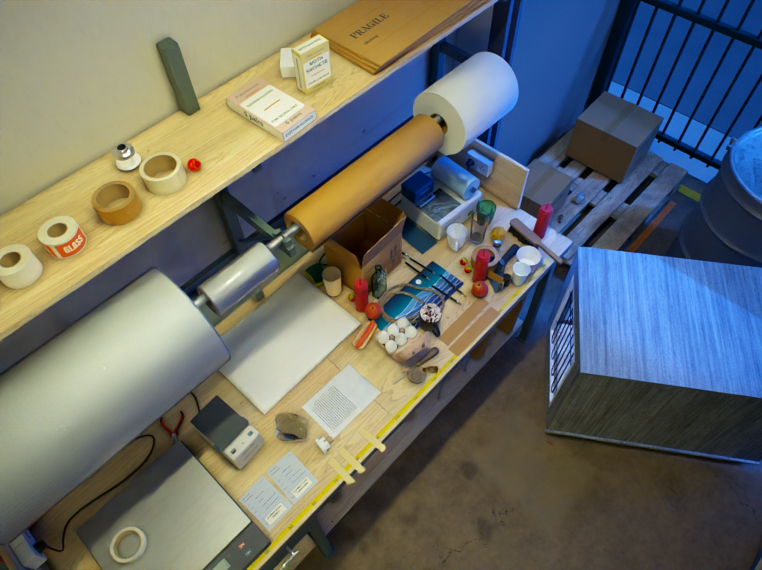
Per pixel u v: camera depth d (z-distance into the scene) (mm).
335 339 2237
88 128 1434
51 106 1336
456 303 2332
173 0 1408
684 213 3689
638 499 2722
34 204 1406
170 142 1519
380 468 2656
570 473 2795
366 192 1805
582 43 3440
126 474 1976
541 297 2843
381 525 2679
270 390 2123
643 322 2417
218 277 1613
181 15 1446
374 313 2245
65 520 1896
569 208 3542
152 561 1757
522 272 2365
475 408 2988
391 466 2830
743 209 2697
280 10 1662
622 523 2664
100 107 1426
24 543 1676
